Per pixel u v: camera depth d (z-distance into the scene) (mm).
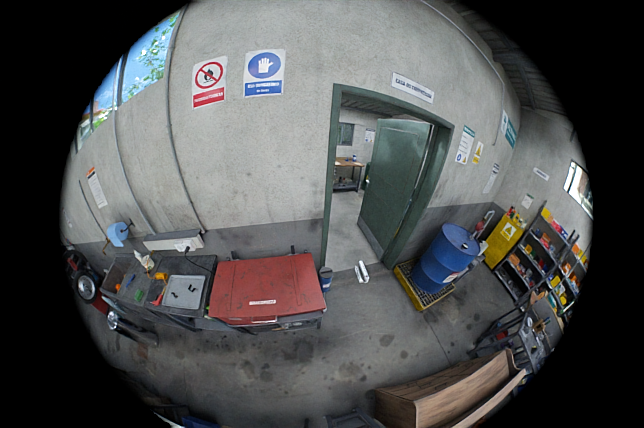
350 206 3596
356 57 470
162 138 444
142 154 419
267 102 564
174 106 372
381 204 2108
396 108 793
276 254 1260
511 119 787
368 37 370
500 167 1414
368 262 2235
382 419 349
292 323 852
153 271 754
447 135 912
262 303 811
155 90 233
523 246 1158
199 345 897
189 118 461
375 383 816
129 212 550
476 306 1363
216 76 374
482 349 632
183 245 774
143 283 619
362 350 1165
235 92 475
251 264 1055
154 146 442
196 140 554
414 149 1307
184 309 622
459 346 944
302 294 902
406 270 1937
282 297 868
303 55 428
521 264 1287
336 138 779
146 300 518
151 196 599
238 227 987
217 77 380
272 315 756
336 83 565
